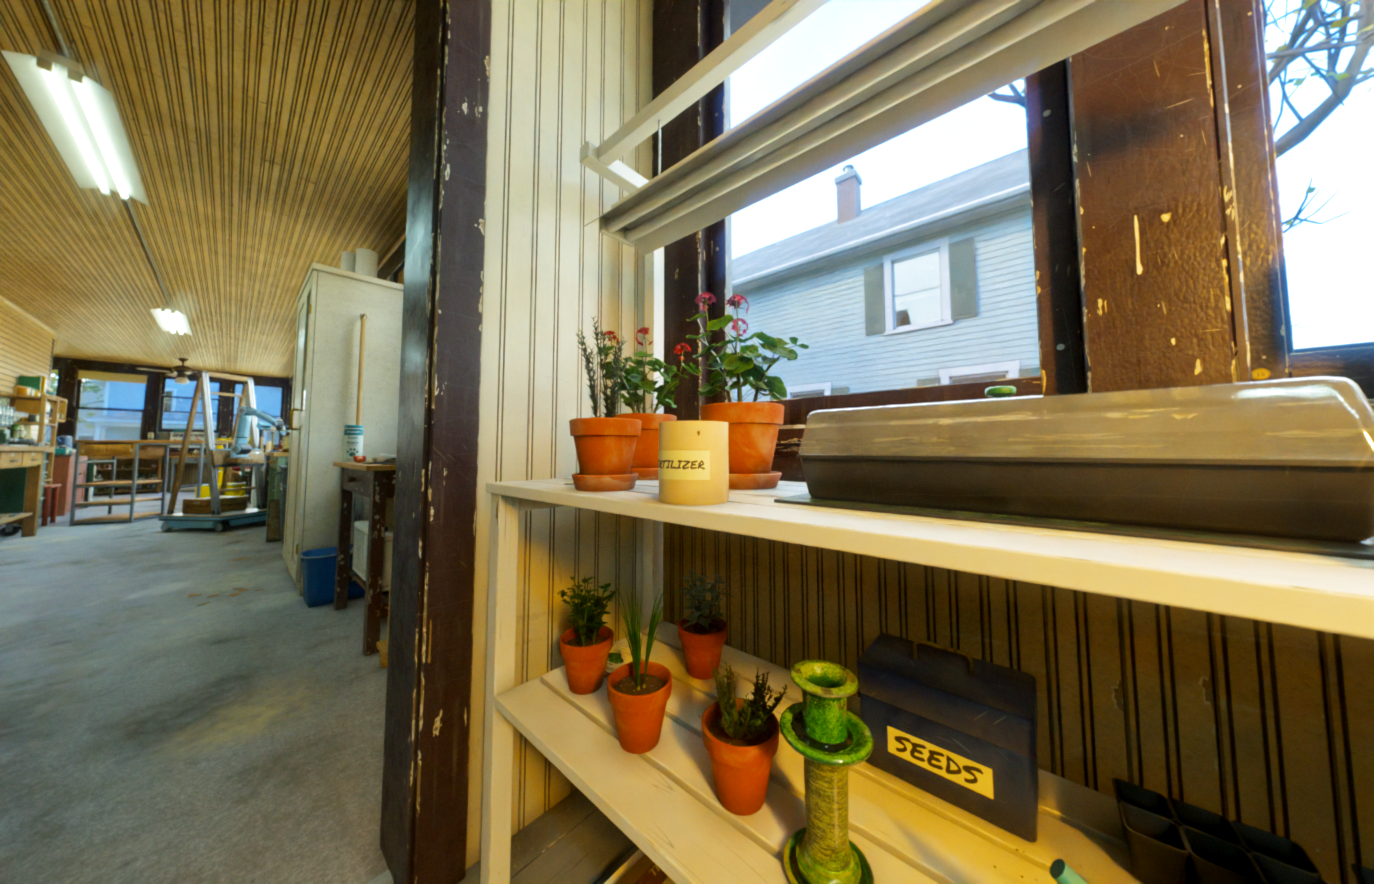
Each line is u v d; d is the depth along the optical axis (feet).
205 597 7.717
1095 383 2.029
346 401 8.407
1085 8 1.555
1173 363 1.864
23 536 13.054
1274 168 1.796
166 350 23.330
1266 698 1.659
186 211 9.726
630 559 3.887
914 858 1.499
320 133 7.339
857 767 1.929
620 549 3.801
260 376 30.909
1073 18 1.583
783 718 1.505
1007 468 1.220
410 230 3.073
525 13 3.299
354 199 9.286
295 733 4.015
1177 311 1.863
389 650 2.936
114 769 3.565
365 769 3.562
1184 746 1.794
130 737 3.958
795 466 3.019
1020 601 2.183
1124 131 2.002
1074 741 2.022
